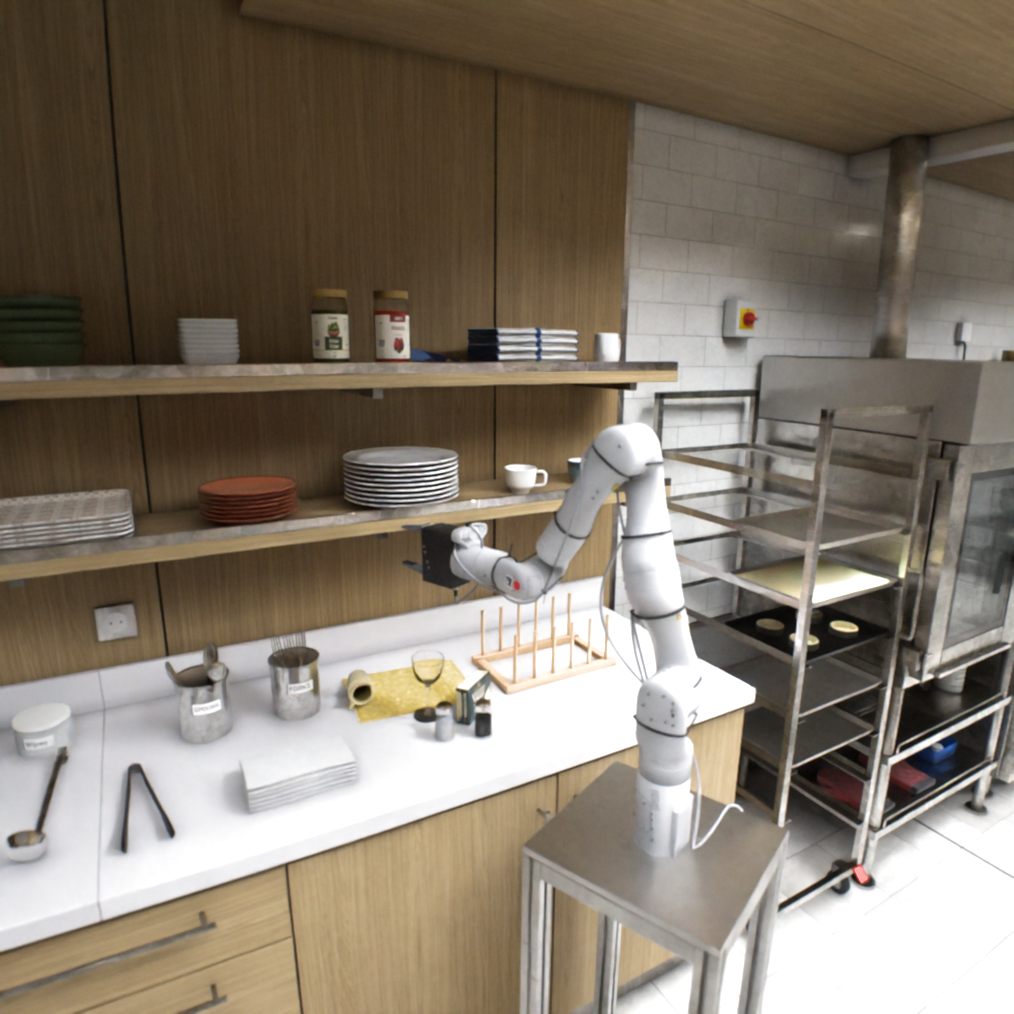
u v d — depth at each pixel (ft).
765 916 4.105
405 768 4.526
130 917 3.509
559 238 6.336
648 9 4.611
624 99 6.372
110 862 3.611
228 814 4.033
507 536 6.724
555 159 6.150
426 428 6.071
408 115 5.432
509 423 6.477
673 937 3.377
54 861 3.597
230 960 3.849
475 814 4.520
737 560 8.175
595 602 7.383
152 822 3.939
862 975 6.252
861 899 7.172
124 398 4.859
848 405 6.903
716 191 7.138
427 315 5.862
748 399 7.996
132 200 4.629
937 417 6.123
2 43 4.088
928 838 8.083
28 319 3.868
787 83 5.866
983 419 5.918
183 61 4.598
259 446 5.397
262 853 3.744
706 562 8.202
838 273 8.343
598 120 6.283
